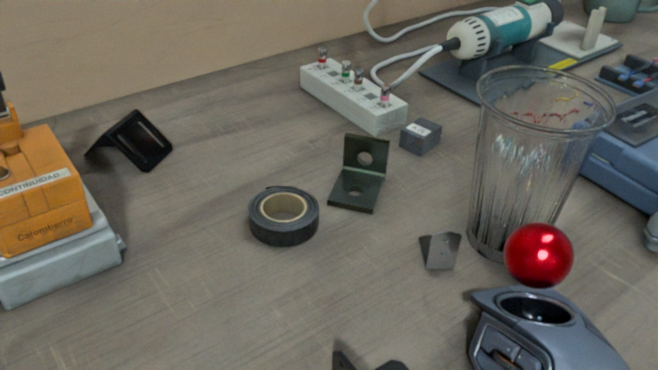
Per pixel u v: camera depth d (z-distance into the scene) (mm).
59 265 403
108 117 608
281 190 487
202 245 458
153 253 449
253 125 604
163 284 423
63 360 368
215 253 451
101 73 628
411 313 410
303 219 458
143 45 641
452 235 422
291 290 423
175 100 641
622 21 877
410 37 804
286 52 751
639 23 886
